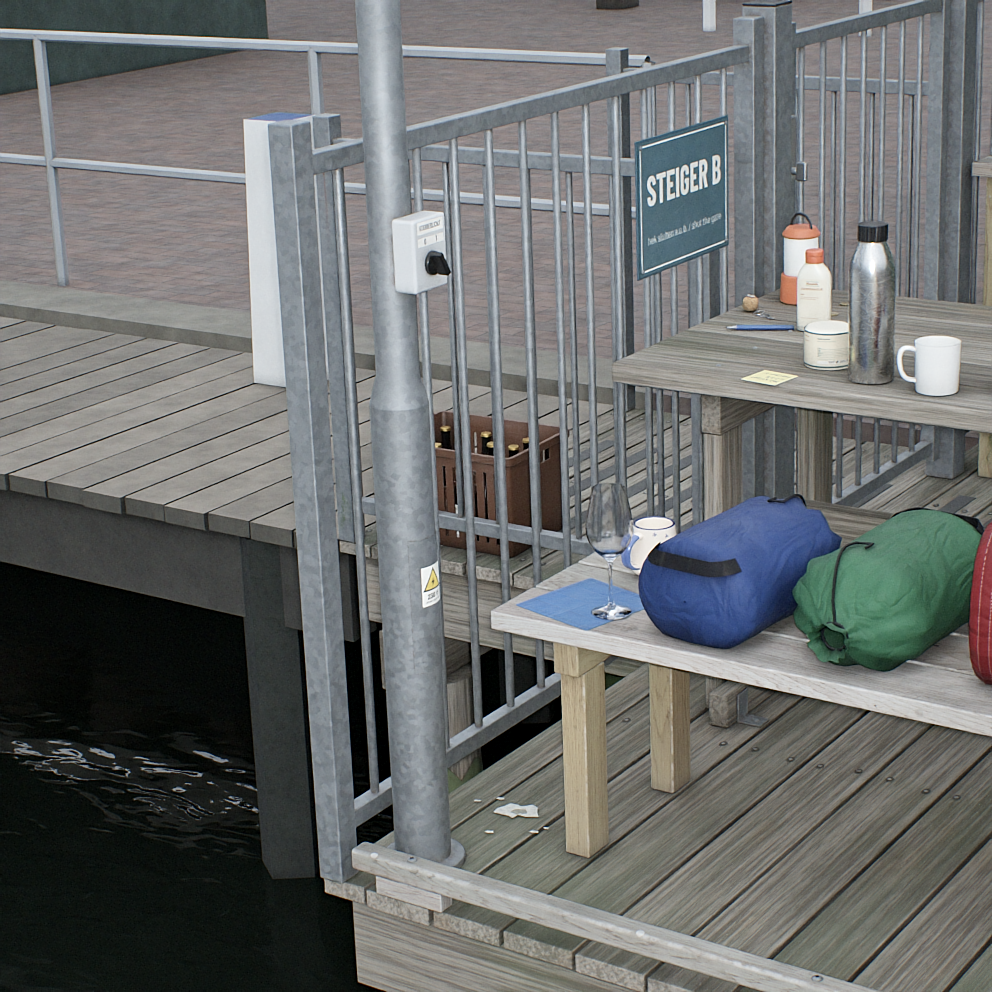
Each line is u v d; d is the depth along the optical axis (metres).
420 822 3.852
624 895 3.777
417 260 3.515
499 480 4.131
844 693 3.477
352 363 3.689
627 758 4.300
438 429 5.760
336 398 5.479
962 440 5.900
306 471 3.628
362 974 3.972
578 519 5.181
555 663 3.801
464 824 4.055
